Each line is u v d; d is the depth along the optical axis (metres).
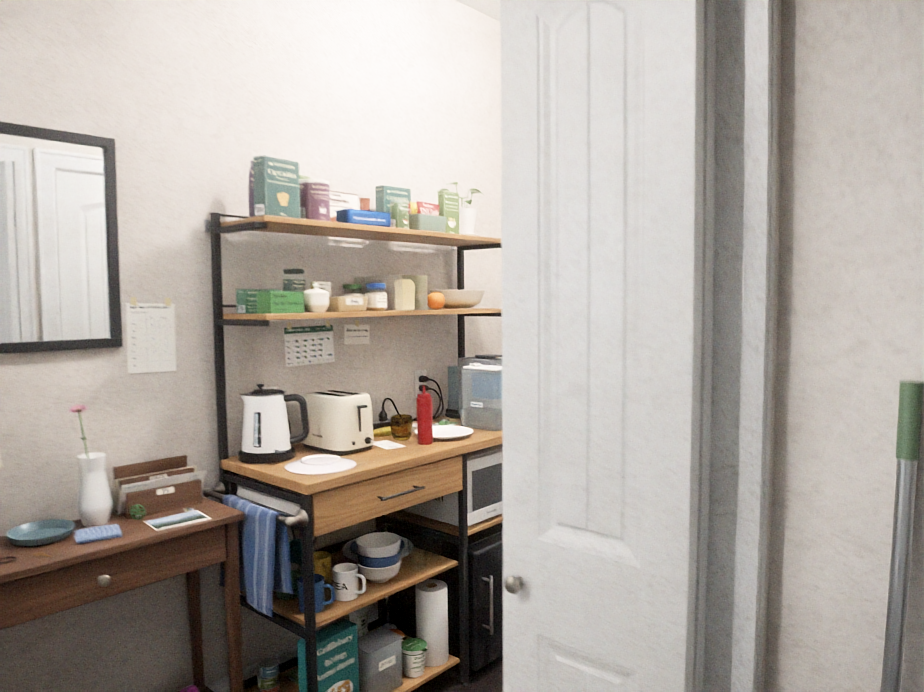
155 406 2.081
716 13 0.963
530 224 1.097
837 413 0.930
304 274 2.475
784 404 0.976
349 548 2.515
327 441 2.261
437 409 2.866
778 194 0.957
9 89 1.743
